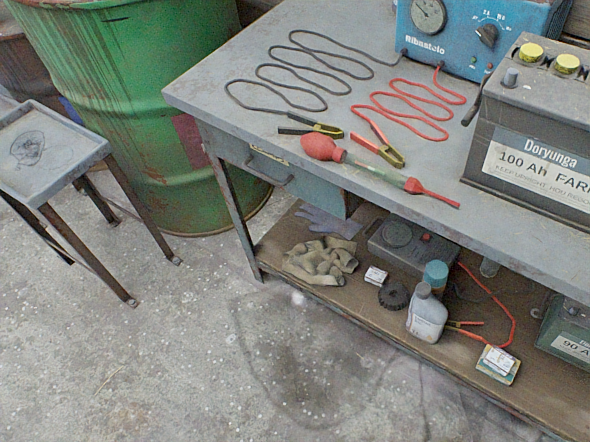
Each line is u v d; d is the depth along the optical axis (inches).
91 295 63.51
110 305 62.66
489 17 33.29
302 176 37.60
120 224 70.24
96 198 65.94
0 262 66.49
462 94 37.74
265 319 61.48
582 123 24.50
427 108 36.79
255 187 68.20
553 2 30.97
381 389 56.31
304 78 38.59
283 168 38.32
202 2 45.52
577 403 48.70
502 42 34.11
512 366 49.27
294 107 36.81
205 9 46.21
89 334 60.33
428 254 56.16
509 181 30.18
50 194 45.90
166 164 56.52
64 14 40.87
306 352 58.93
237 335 60.23
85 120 53.43
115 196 73.49
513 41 33.60
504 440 53.05
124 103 48.71
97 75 46.02
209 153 44.42
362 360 58.34
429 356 51.60
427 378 57.24
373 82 38.61
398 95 37.41
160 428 53.82
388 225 58.41
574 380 50.06
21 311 62.18
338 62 40.14
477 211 31.02
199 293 63.66
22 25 44.44
